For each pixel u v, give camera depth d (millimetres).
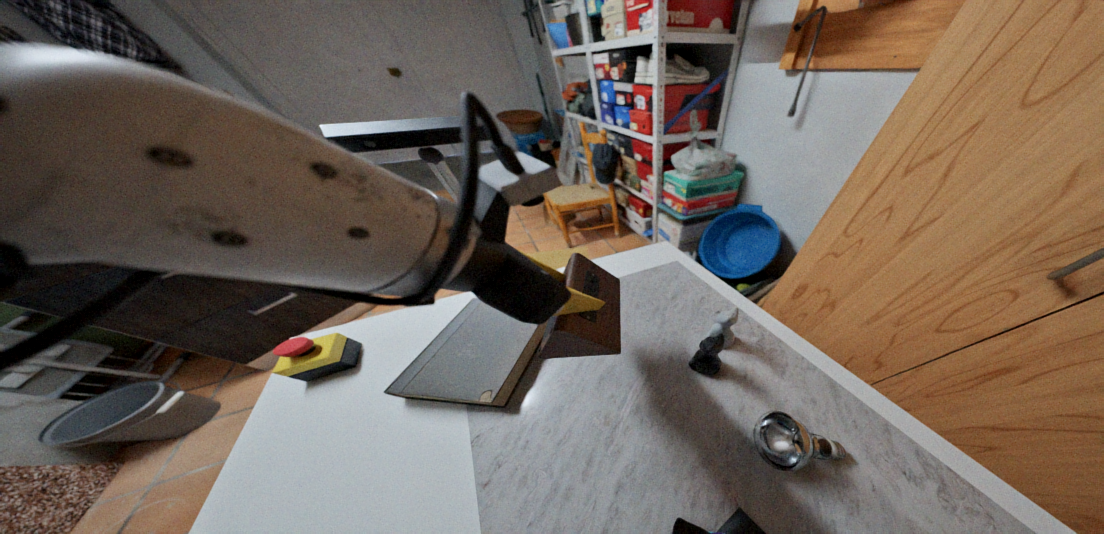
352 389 421
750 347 472
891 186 479
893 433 359
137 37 1861
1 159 55
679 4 965
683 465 334
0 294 83
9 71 55
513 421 378
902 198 474
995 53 331
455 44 3001
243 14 2356
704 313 539
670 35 994
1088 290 353
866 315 632
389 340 497
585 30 1370
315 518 300
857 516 294
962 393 536
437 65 3065
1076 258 349
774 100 1117
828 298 700
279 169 81
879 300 590
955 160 399
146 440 978
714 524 290
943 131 396
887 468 328
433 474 331
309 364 409
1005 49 324
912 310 543
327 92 2881
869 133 902
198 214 72
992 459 545
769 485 316
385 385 426
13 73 55
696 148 1213
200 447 997
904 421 373
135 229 67
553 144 3513
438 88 3209
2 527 746
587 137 1781
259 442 362
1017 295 410
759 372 433
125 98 62
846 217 568
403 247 113
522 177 146
